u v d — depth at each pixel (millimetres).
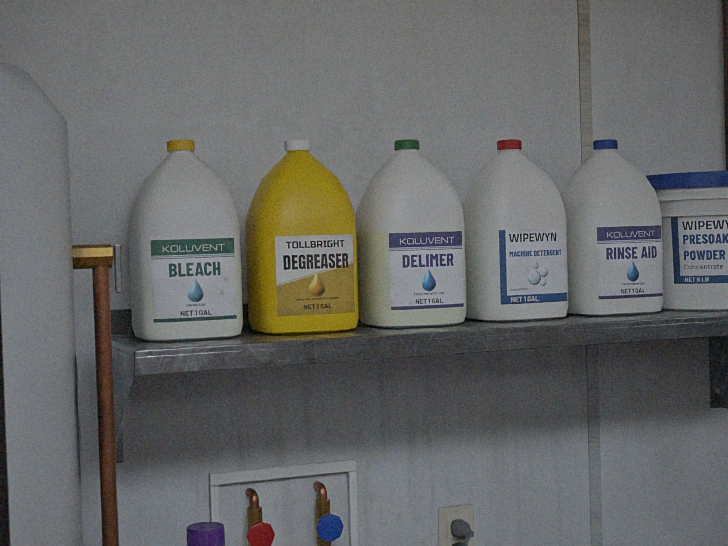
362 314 1968
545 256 1972
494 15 2198
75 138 1944
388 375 2139
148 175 1986
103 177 1961
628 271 2026
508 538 2227
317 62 2083
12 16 1908
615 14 2285
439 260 1906
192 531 1811
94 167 1956
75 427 1499
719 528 2387
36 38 1921
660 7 2319
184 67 2003
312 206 1837
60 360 1435
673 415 2346
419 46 2148
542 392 2246
